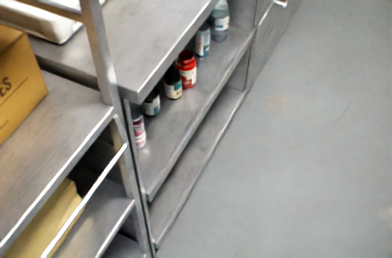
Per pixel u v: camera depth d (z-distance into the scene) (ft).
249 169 5.872
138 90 2.770
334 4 8.165
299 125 6.338
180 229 5.337
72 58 2.972
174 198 5.315
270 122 6.383
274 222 5.373
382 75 6.955
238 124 6.371
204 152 5.743
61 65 2.960
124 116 3.059
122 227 4.835
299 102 6.622
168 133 4.541
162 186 5.425
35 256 3.179
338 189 5.651
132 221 4.306
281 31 7.097
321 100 6.639
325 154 6.004
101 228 3.625
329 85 6.837
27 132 2.694
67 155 2.578
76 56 2.984
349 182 5.715
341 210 5.460
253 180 5.761
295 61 7.199
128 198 3.801
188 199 5.599
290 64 7.155
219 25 5.211
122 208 3.740
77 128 2.707
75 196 3.513
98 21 2.305
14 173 2.504
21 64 2.553
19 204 2.376
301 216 5.418
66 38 3.050
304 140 6.164
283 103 6.615
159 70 2.945
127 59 2.955
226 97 6.360
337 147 6.076
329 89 6.782
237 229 5.323
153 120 4.657
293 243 5.196
